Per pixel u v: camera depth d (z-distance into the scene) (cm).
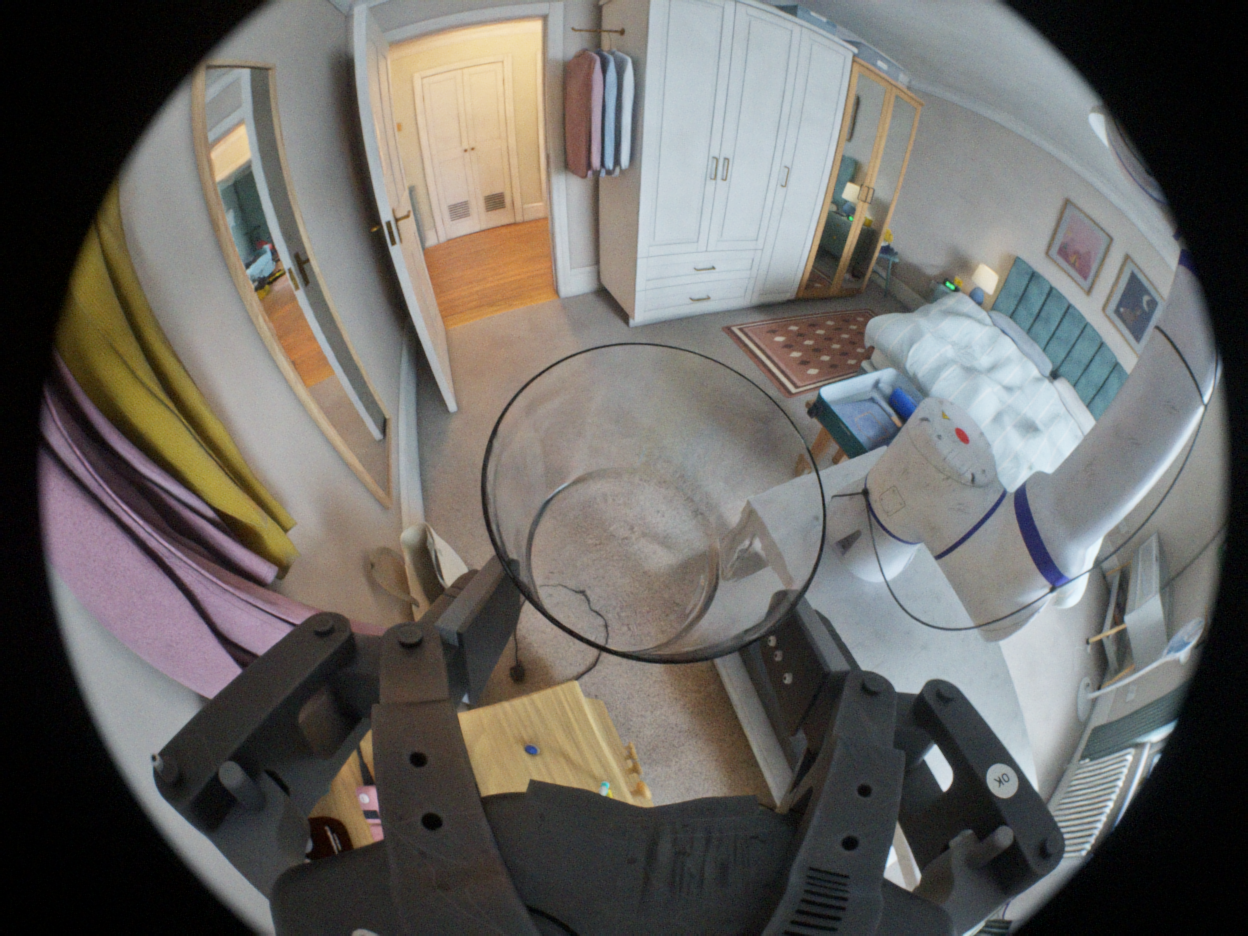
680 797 90.2
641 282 193.2
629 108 113.6
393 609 89.7
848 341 233.6
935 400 41.8
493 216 332.8
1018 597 27.9
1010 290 167.0
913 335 127.5
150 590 9.7
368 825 22.0
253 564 29.0
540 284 256.9
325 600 57.8
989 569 32.2
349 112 81.3
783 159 150.4
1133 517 87.2
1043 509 24.7
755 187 163.1
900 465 43.9
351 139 92.9
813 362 214.2
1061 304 123.3
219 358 35.0
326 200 79.5
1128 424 11.8
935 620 50.7
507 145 272.3
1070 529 20.9
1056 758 56.2
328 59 39.0
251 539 35.5
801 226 194.4
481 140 255.4
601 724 57.3
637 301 202.7
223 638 22.9
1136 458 10.9
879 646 49.1
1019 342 154.2
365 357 120.5
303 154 53.7
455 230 325.4
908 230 244.5
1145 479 9.8
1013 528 29.2
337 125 72.9
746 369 205.7
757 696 98.4
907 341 129.4
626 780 47.8
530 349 209.5
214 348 33.2
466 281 264.9
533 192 328.9
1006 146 95.9
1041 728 74.1
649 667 117.2
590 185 186.4
